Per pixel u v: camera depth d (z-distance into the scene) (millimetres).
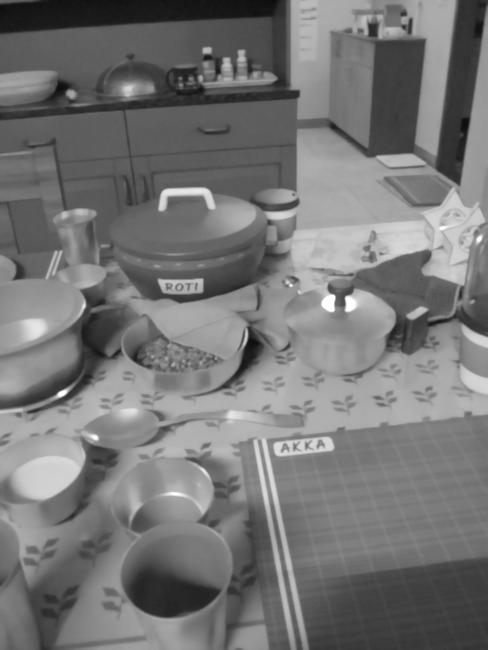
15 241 1080
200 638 352
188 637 345
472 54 4616
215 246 782
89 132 1950
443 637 400
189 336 709
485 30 2535
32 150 1011
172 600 418
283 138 2046
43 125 1917
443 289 773
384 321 644
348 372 654
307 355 655
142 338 715
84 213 959
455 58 3550
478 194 2777
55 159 1023
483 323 588
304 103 5124
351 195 3542
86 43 2170
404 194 3471
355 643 400
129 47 2197
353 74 4339
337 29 4821
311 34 4817
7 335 702
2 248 1082
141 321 711
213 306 721
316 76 5011
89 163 2006
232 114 1979
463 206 944
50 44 2154
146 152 2012
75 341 647
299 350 664
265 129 2021
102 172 2029
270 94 1957
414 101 4098
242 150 2051
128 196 2088
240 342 678
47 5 2082
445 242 918
